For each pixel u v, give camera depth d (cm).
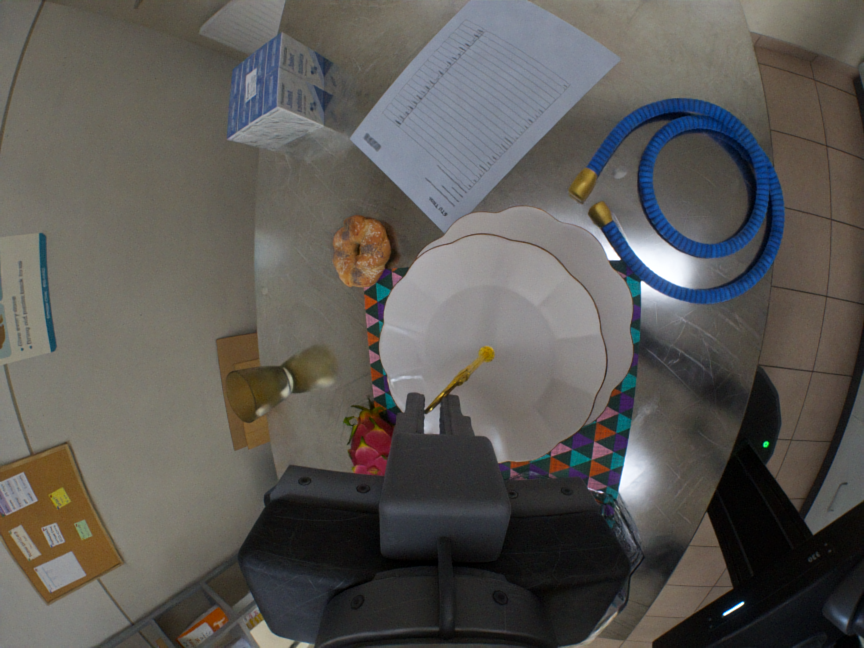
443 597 5.1
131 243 95.3
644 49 24.9
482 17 31.2
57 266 68.0
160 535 105.2
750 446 70.8
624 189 29.5
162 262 109.8
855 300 63.6
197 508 127.3
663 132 25.4
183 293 121.3
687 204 26.9
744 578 40.6
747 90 20.7
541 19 28.6
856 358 64.9
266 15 83.0
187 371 126.0
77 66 52.2
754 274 23.8
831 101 52.4
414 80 36.4
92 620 58.2
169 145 100.8
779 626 17.2
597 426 34.3
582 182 29.4
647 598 33.5
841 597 11.6
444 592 5.2
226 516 143.9
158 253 107.4
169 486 114.1
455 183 36.8
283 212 48.7
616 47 26.1
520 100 31.9
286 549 7.0
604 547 7.5
